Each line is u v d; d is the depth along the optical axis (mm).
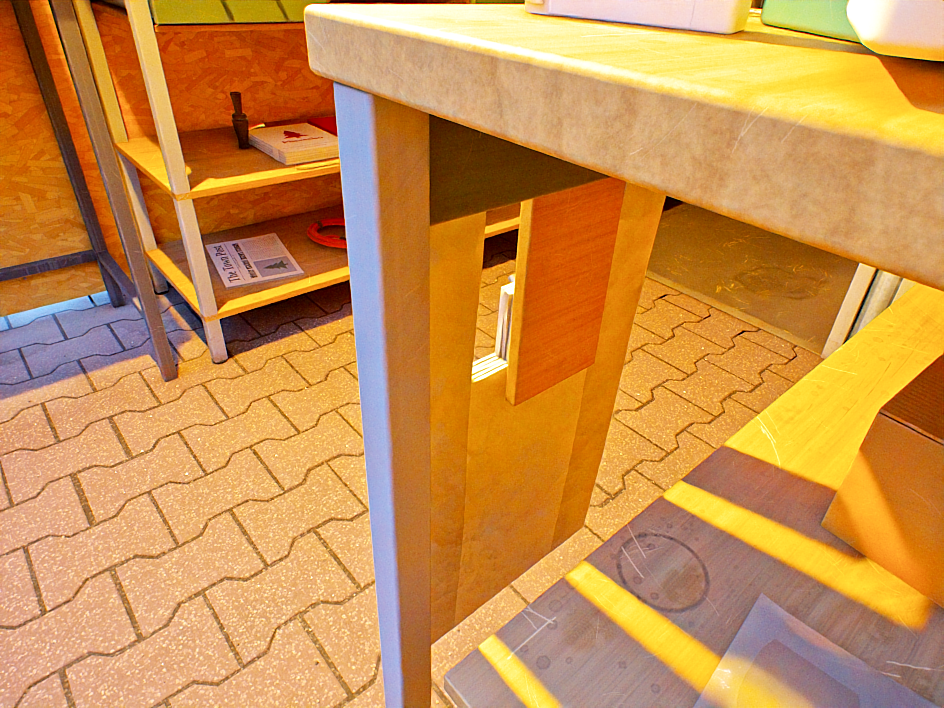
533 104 177
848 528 517
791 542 521
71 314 1670
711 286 2025
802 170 127
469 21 232
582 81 161
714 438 1380
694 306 1911
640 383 1545
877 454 478
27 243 1552
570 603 460
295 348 1591
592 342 518
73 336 1583
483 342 1666
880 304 1531
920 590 484
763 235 2443
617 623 448
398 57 218
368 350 329
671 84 144
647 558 499
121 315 1680
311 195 2027
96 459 1223
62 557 1029
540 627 442
